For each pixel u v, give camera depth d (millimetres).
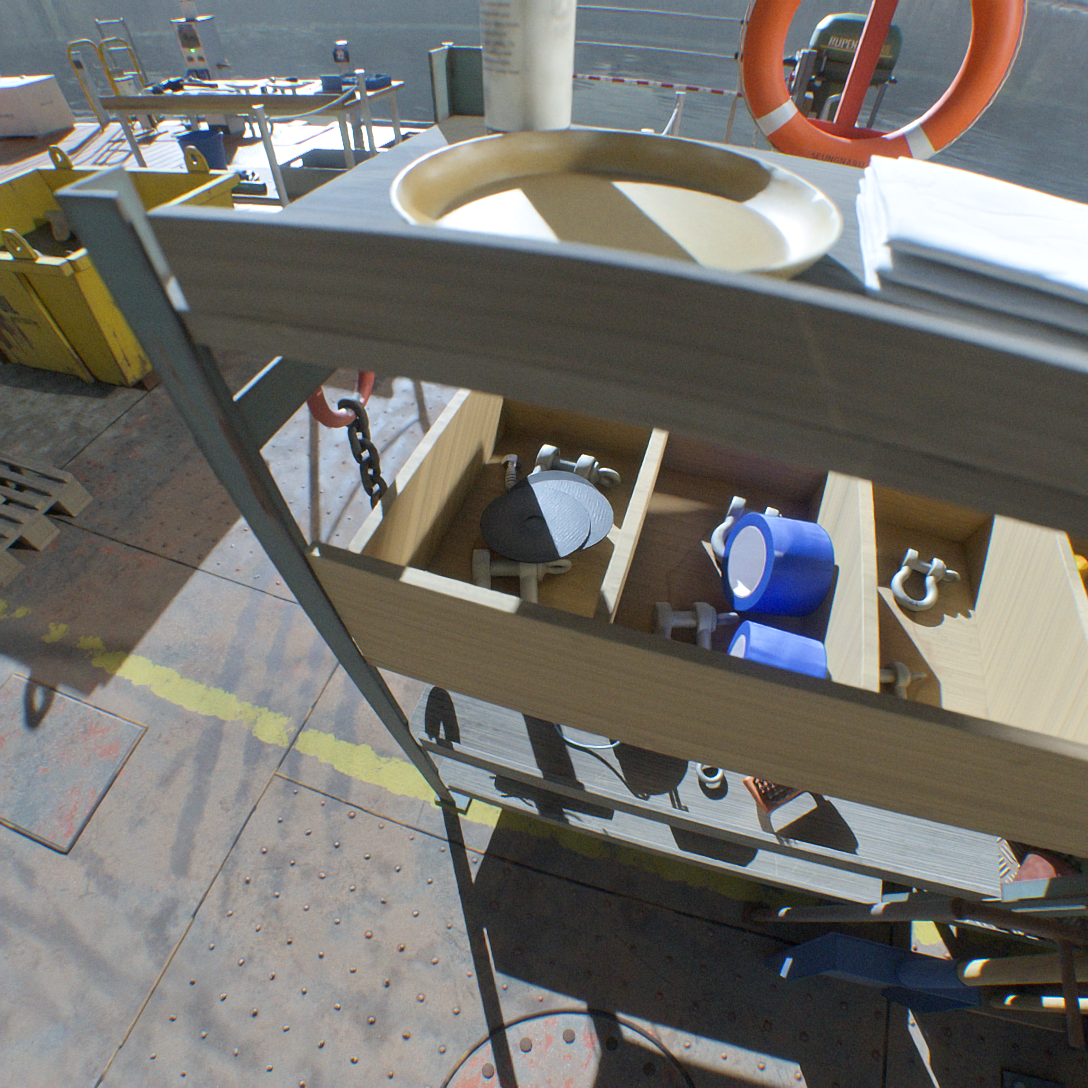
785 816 813
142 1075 917
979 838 780
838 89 2507
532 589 618
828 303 167
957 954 1070
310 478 1951
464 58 453
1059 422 167
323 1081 934
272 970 1052
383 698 690
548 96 353
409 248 195
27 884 1118
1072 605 474
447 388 2275
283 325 245
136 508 1855
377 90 2731
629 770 861
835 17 2246
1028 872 948
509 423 799
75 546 1745
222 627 1574
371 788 1310
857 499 552
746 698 399
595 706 499
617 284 184
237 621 1588
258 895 1144
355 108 2655
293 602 1633
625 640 390
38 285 1782
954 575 637
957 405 176
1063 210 298
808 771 482
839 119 1488
